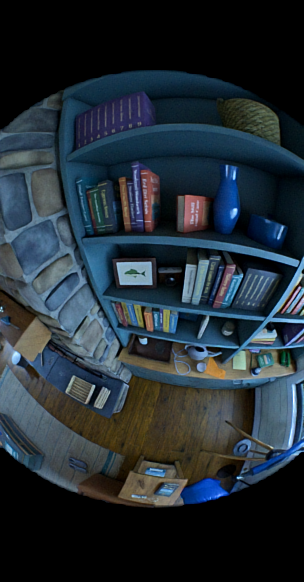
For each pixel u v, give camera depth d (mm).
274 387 819
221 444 644
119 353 1130
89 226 446
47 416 835
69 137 179
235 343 705
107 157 322
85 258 516
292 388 534
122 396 1206
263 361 793
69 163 259
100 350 808
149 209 379
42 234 333
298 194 193
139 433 914
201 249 511
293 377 600
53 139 165
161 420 1060
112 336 963
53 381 1053
